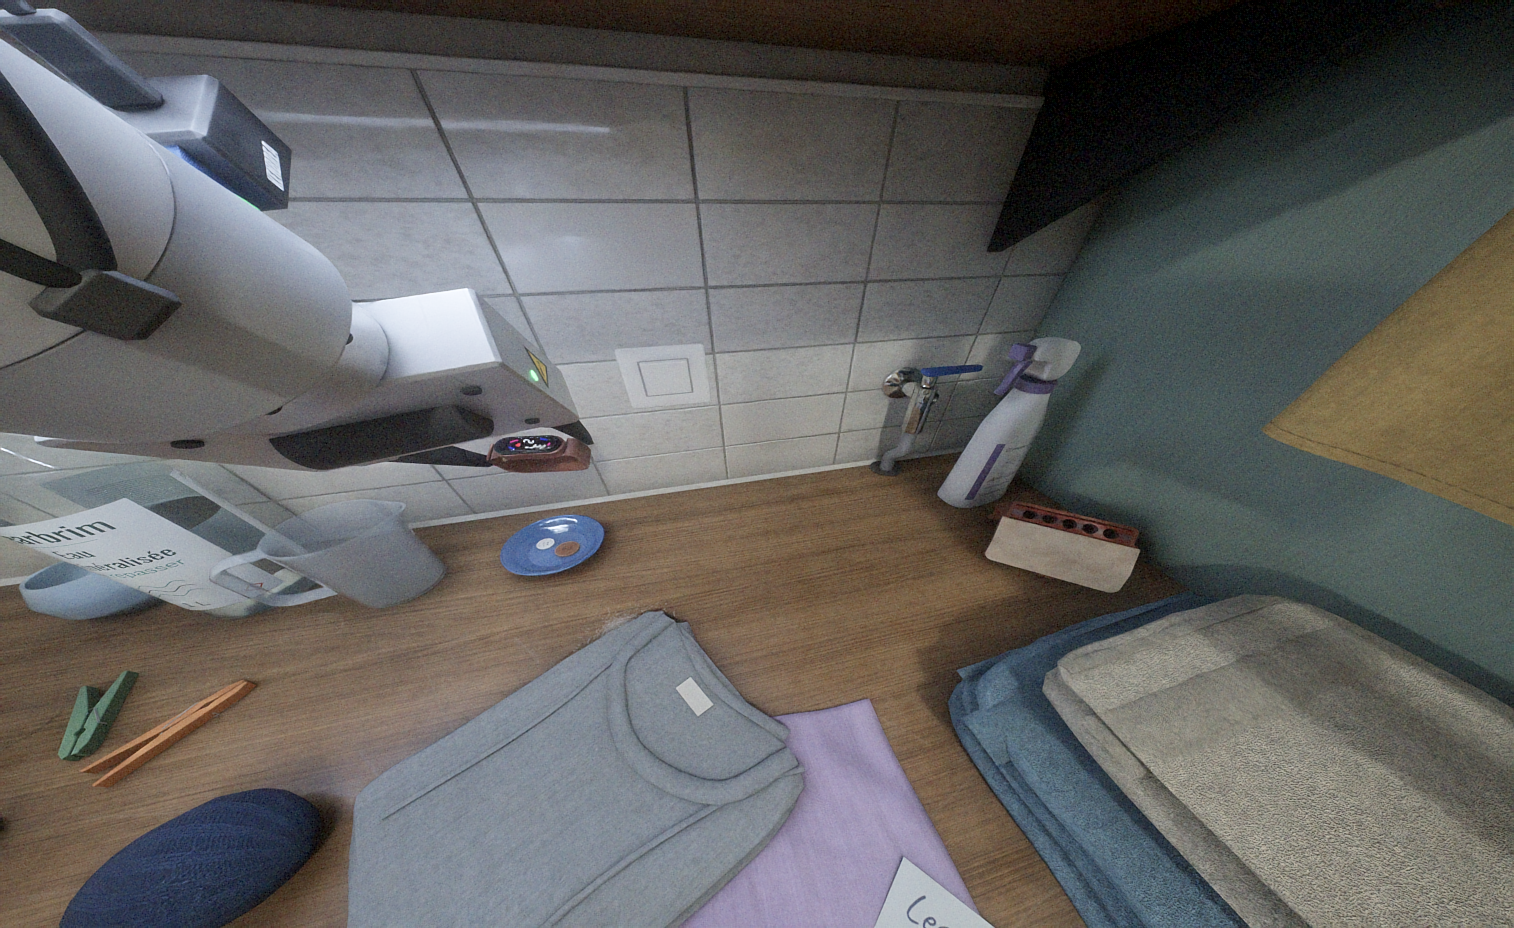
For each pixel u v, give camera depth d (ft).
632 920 0.644
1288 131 0.882
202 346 0.243
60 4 0.623
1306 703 0.688
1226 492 1.122
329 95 0.735
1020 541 1.282
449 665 1.049
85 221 0.181
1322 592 0.989
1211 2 0.668
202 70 0.683
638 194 0.949
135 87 0.328
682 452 1.580
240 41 0.670
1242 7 0.673
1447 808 0.559
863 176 1.033
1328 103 0.826
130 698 0.978
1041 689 0.828
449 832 0.736
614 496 1.660
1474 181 0.704
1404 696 0.699
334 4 0.668
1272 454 1.018
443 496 1.457
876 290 1.273
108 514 0.884
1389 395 0.494
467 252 0.952
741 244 1.082
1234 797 0.578
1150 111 0.815
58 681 1.015
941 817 0.782
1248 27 0.672
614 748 0.852
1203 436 1.142
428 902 0.660
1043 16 0.714
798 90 0.880
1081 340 1.406
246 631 1.136
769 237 1.086
